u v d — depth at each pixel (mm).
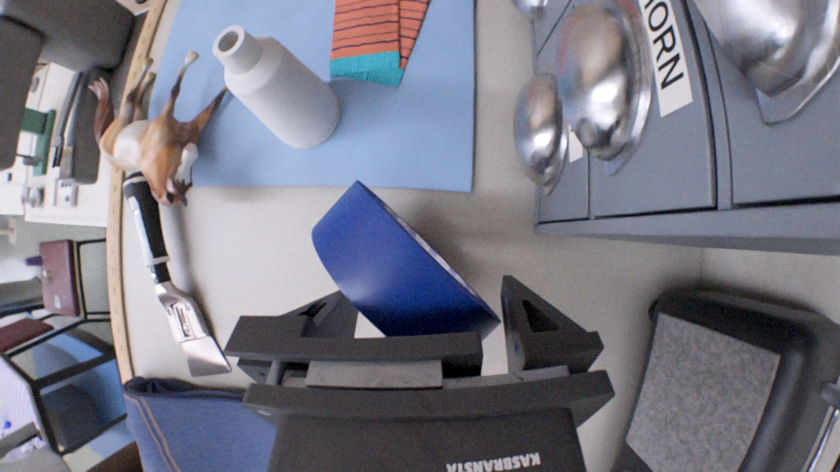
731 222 52
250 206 235
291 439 62
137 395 198
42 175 413
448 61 215
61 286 782
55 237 1299
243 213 236
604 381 59
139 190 201
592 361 96
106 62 300
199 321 232
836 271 83
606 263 218
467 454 56
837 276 82
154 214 214
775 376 80
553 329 105
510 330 117
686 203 70
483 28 216
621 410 220
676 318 167
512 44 216
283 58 137
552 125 165
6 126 164
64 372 722
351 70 216
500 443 56
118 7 275
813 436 61
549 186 187
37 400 561
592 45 93
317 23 221
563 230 166
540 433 56
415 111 219
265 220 235
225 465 210
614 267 217
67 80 410
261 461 212
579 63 99
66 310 784
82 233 1267
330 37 221
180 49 231
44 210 426
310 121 190
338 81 222
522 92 184
